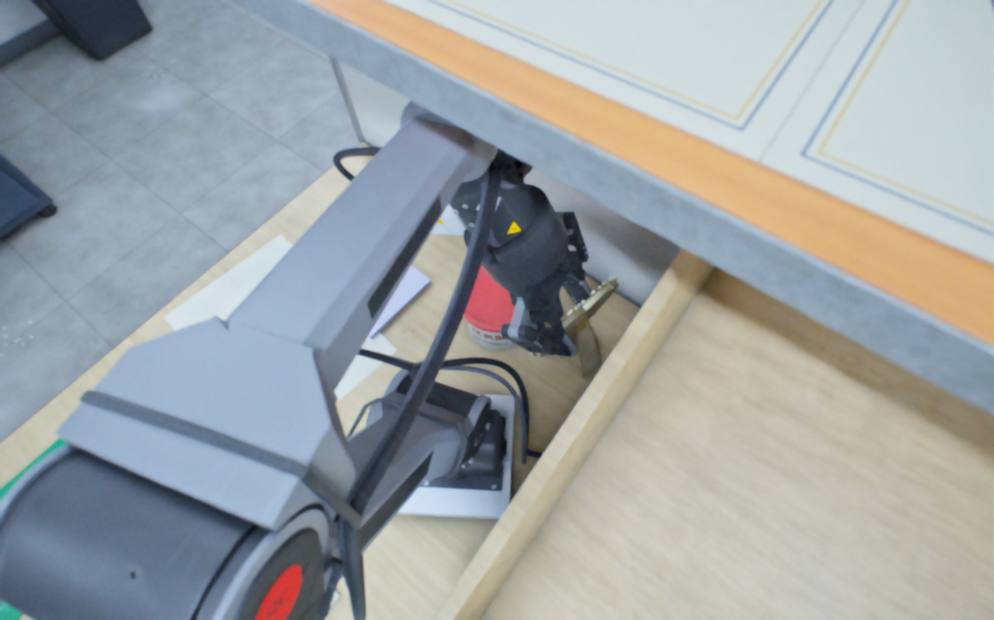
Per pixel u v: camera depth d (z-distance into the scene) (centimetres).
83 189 196.8
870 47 14.9
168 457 16.0
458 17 16.3
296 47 233.5
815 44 15.1
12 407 155.6
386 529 53.9
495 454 47.9
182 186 195.7
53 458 16.5
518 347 63.2
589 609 36.3
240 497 15.4
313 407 17.0
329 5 17.0
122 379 17.6
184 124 211.9
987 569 29.4
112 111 217.3
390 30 16.2
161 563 14.6
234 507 15.3
